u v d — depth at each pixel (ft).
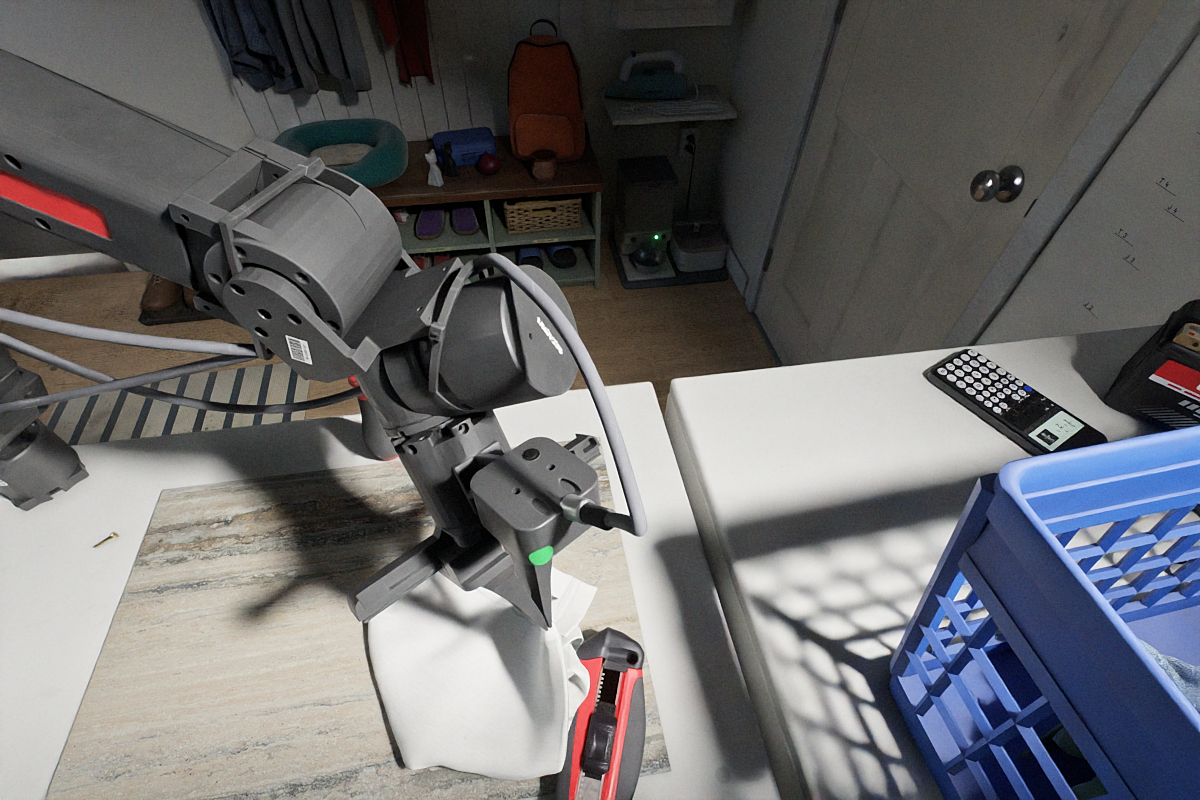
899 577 1.612
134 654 1.447
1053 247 3.152
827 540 1.684
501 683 1.366
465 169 6.545
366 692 1.396
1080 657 0.796
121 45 5.848
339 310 0.784
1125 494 1.000
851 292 5.120
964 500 1.778
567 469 0.855
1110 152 2.780
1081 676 0.799
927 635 1.166
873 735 1.355
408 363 0.869
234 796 1.257
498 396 0.849
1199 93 2.421
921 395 2.062
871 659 1.468
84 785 1.267
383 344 0.852
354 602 0.940
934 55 3.834
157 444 1.884
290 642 1.470
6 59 0.768
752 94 6.577
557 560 1.624
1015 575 0.883
